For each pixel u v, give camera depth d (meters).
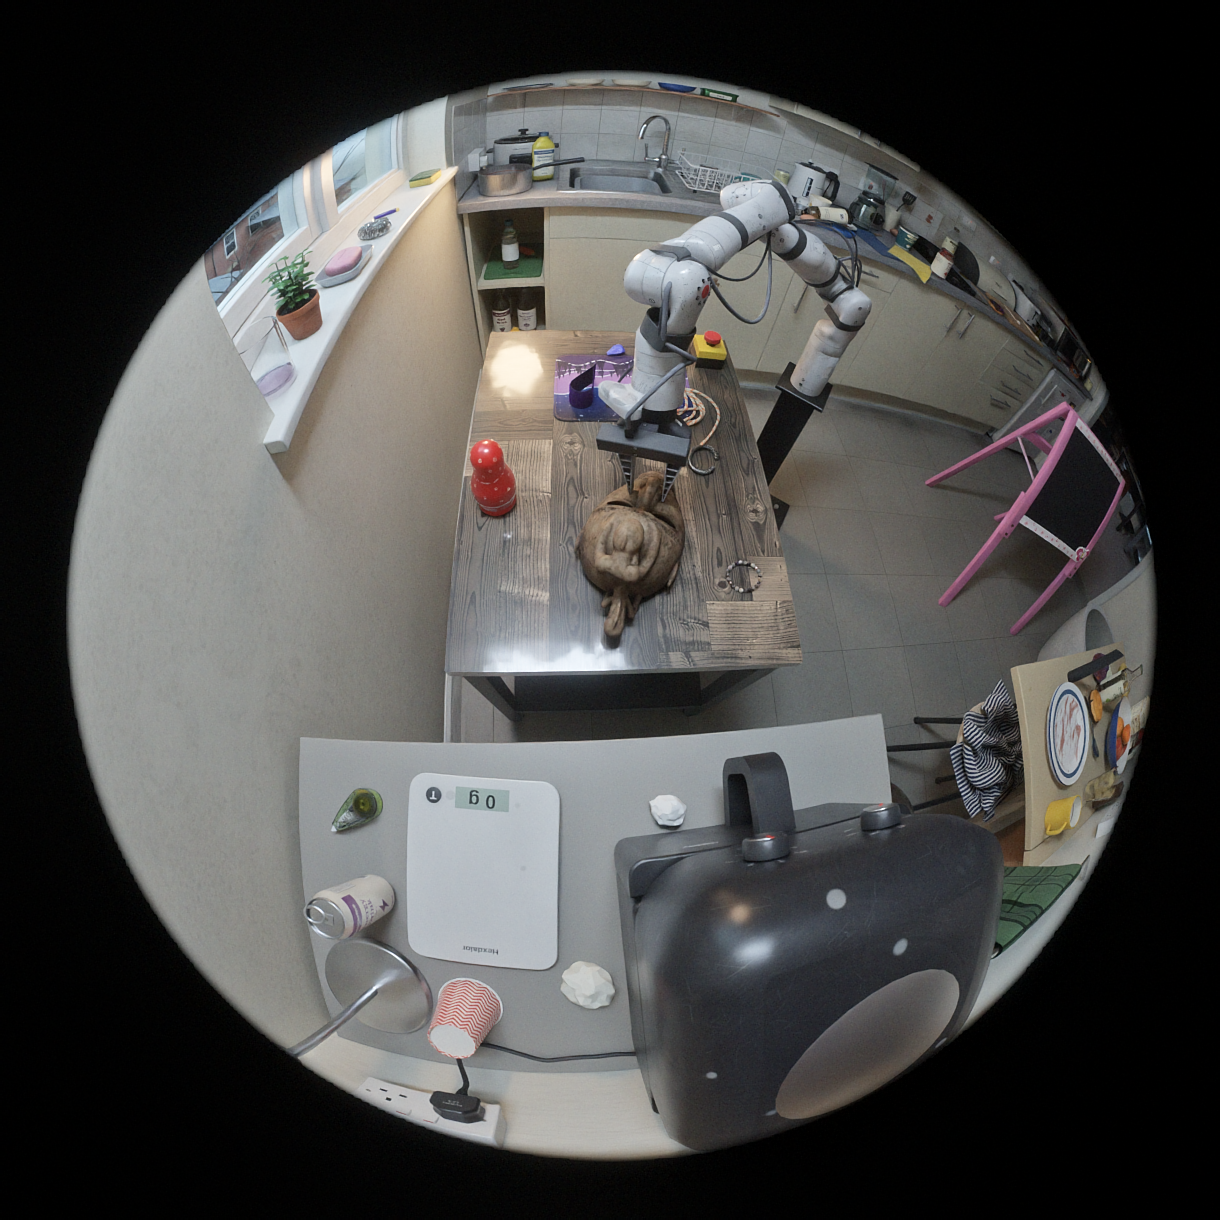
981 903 0.187
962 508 1.873
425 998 0.376
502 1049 0.363
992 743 0.935
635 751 0.513
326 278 0.541
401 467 0.914
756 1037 0.162
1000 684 1.066
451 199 0.940
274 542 0.464
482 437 0.869
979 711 1.032
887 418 2.030
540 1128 0.222
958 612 1.655
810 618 1.582
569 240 1.215
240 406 0.358
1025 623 1.576
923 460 1.952
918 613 1.632
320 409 0.545
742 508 0.854
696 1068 0.163
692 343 0.988
